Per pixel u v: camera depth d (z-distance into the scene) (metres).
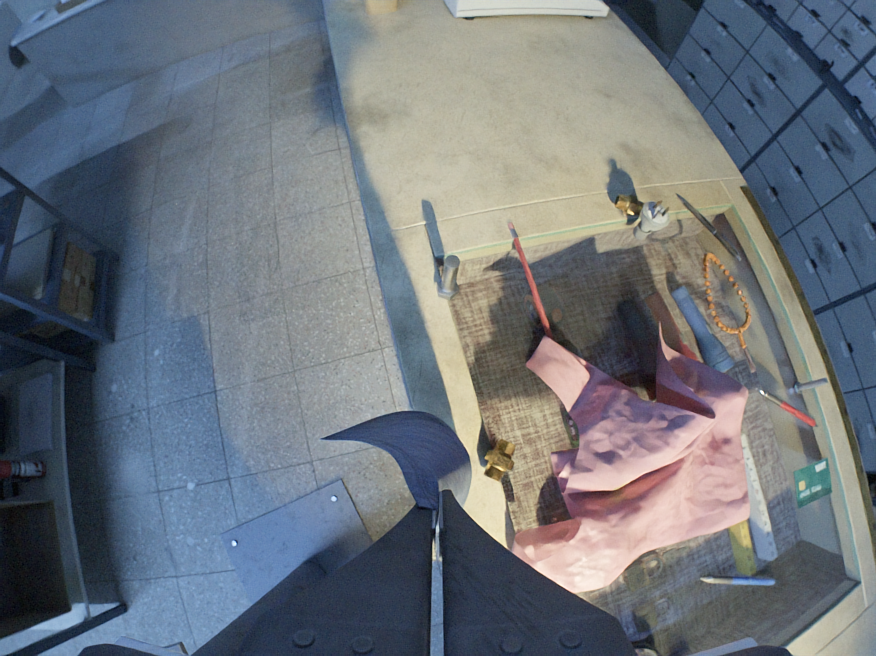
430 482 0.135
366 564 0.088
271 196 1.543
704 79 1.482
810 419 0.401
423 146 0.505
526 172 0.498
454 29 0.601
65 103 1.800
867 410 1.076
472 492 0.380
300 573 1.010
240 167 1.591
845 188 0.999
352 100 0.531
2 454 0.964
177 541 1.126
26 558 0.865
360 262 1.460
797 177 1.198
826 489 0.381
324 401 1.305
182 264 1.439
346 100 0.531
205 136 1.655
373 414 1.299
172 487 1.183
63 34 1.334
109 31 1.466
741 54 1.218
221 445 1.241
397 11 0.619
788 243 1.347
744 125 1.371
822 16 0.865
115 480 1.169
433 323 0.430
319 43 1.890
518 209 0.479
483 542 0.100
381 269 0.447
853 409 1.144
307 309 1.399
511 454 0.373
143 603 1.039
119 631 0.991
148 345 1.332
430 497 0.126
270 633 0.060
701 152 0.537
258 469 1.226
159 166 1.598
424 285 0.443
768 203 1.395
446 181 0.487
